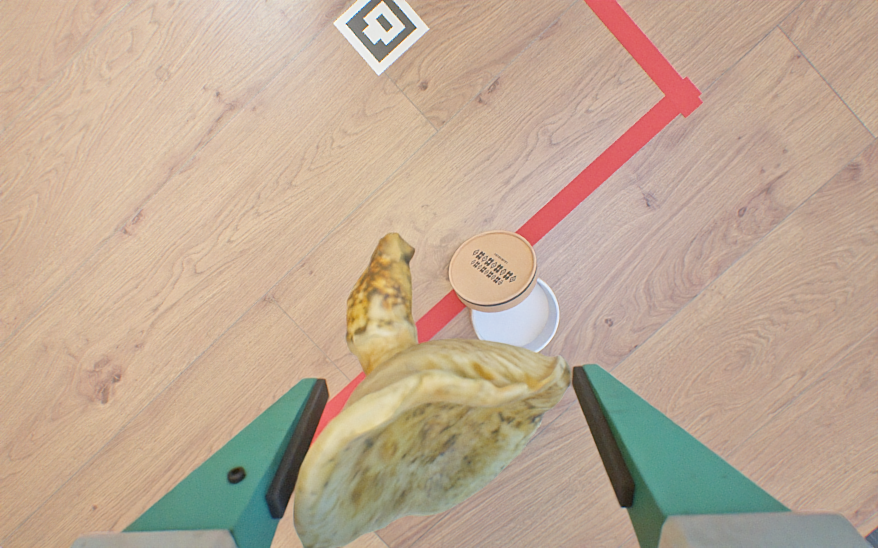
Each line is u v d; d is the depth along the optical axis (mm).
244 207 412
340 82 403
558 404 421
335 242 413
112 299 420
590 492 426
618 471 69
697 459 67
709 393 418
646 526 64
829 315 411
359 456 77
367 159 408
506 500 428
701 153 403
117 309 420
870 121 399
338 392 423
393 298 102
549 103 402
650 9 395
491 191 408
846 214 405
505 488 427
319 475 68
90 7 402
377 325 99
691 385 418
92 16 402
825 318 412
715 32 396
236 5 400
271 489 71
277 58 403
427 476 102
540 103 402
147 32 403
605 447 75
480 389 69
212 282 417
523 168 406
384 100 404
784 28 395
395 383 66
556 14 397
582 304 414
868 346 413
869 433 418
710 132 402
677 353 416
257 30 401
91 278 418
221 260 416
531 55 399
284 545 434
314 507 70
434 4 398
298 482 69
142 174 411
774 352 414
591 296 413
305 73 403
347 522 81
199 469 73
